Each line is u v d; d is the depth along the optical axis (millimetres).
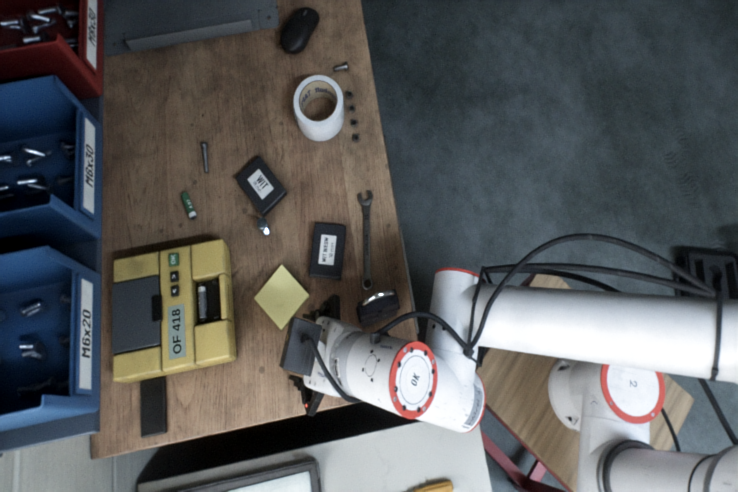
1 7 680
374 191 917
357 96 974
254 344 837
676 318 494
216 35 1008
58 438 539
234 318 850
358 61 997
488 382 1011
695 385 1692
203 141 946
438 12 2135
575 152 1944
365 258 874
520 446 1637
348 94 974
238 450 1634
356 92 977
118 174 927
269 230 895
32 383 552
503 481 1607
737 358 462
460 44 2088
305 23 977
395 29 2110
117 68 993
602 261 1818
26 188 619
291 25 976
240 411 806
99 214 607
